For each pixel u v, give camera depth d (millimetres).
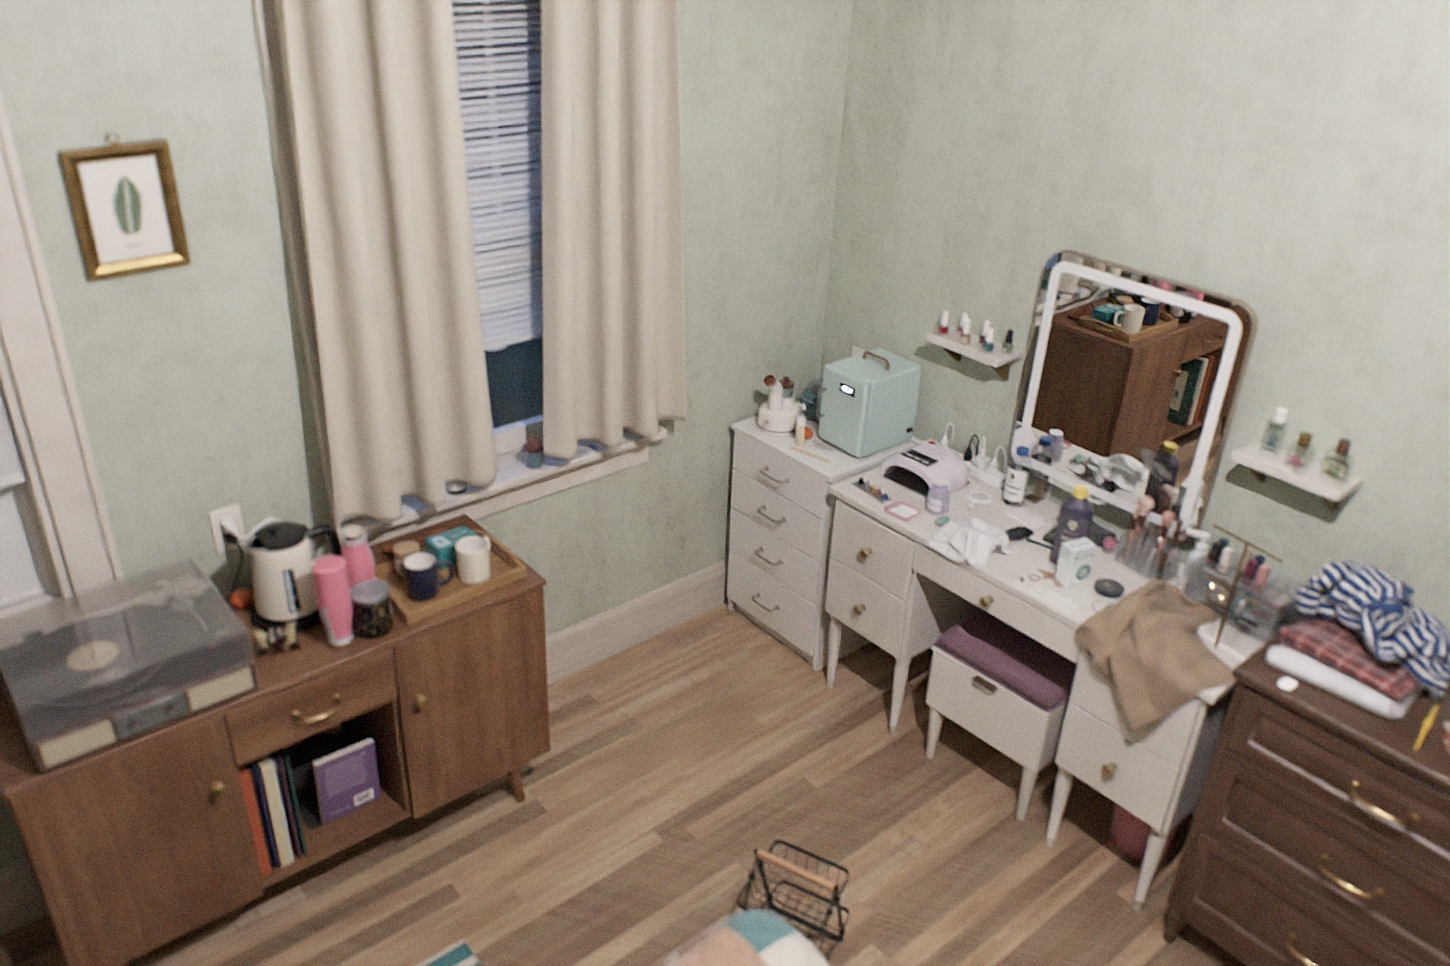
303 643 2599
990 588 2944
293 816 2686
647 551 3712
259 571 2580
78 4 2118
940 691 3243
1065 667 3079
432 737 2818
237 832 2550
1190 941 2843
